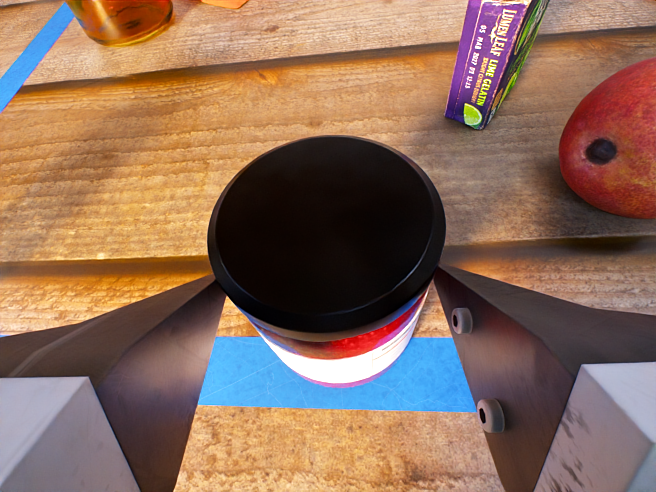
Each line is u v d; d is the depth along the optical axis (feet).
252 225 0.306
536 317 0.200
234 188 0.331
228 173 0.712
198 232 0.641
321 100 0.802
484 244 0.564
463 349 0.278
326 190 0.317
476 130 0.698
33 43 1.123
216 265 0.294
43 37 1.137
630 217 0.508
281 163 0.341
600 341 0.169
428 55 0.847
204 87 0.882
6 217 0.719
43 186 0.756
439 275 0.334
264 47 0.949
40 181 0.765
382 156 0.331
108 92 0.920
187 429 0.248
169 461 0.220
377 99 0.781
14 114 0.918
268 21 1.022
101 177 0.749
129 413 0.180
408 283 0.264
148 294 0.585
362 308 0.256
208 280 0.317
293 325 0.260
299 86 0.839
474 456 0.417
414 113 0.744
